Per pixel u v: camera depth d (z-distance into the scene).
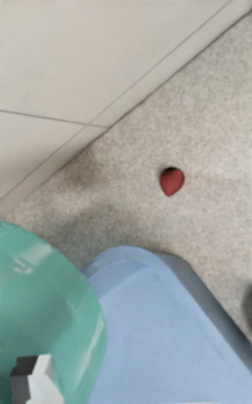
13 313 0.218
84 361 0.248
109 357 0.458
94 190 0.455
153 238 0.430
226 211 0.397
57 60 0.284
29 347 0.212
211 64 0.393
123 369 0.452
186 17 0.327
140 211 0.434
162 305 0.427
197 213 0.409
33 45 0.256
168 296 0.424
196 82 0.400
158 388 0.436
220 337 0.315
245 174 0.387
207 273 0.409
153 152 0.423
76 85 0.328
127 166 0.437
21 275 0.241
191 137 0.406
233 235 0.396
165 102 0.414
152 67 0.373
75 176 0.464
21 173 0.426
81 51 0.290
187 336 0.419
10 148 0.363
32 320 0.224
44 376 0.176
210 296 0.391
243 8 0.367
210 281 0.409
